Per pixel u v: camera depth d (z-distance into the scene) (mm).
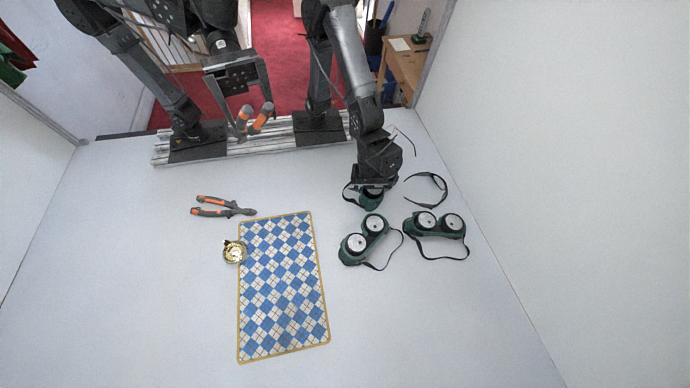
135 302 573
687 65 296
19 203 627
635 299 381
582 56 399
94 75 1623
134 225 674
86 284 590
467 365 533
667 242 337
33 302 565
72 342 528
